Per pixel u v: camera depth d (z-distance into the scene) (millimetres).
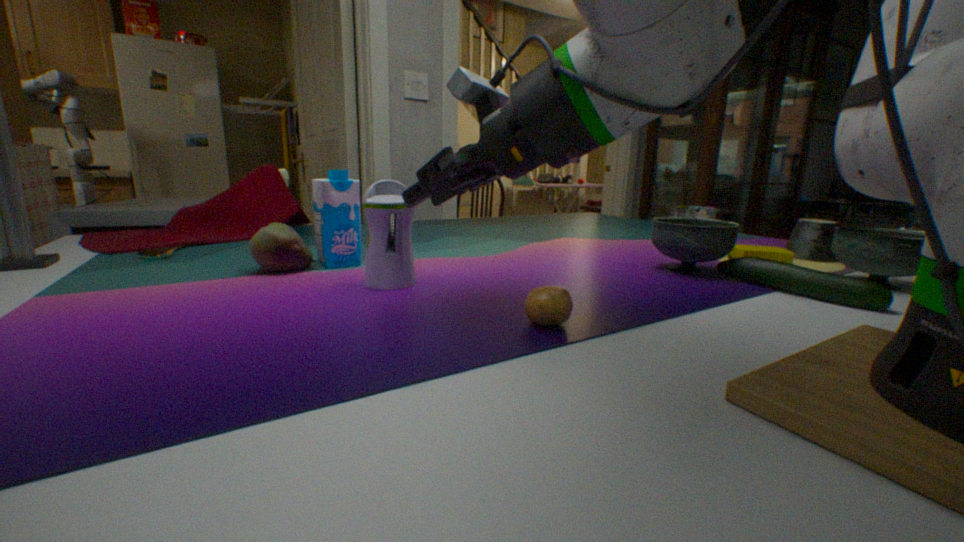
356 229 641
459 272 630
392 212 513
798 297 551
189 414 260
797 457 238
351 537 180
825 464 232
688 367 345
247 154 3552
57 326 391
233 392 286
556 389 305
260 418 258
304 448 235
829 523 193
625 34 305
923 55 334
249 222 879
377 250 527
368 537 180
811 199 2808
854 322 461
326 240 621
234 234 862
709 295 542
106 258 665
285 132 2478
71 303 454
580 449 240
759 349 384
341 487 207
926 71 292
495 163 425
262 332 389
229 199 879
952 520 196
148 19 2743
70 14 2635
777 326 443
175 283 538
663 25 292
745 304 516
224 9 3278
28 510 189
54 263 635
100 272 582
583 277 619
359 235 652
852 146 374
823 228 768
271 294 502
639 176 2017
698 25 297
